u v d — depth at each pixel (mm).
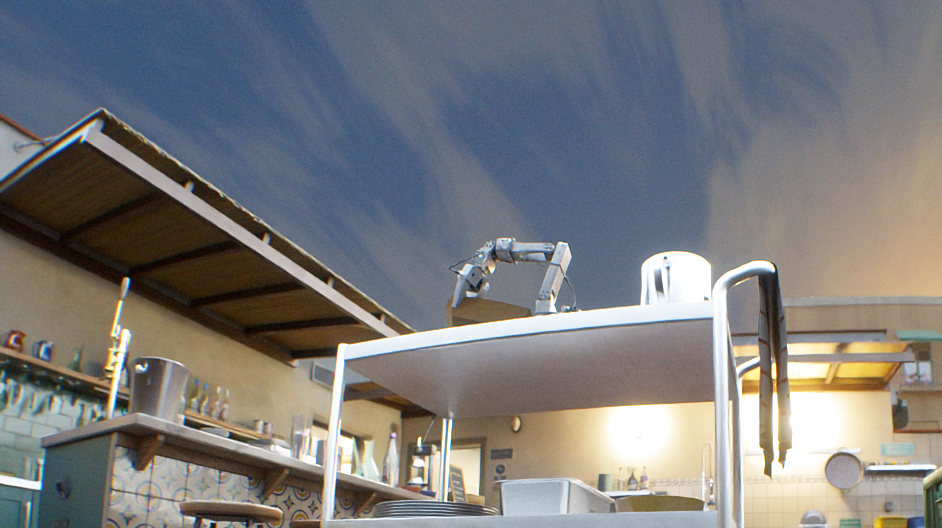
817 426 6039
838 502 5920
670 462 6263
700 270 1124
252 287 3611
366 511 2798
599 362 1202
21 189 2002
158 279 3365
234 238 2660
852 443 5960
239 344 4334
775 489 6042
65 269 2632
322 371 5414
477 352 1128
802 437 6054
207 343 3988
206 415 4037
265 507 1524
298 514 2319
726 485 967
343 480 2430
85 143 1642
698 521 971
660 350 1141
